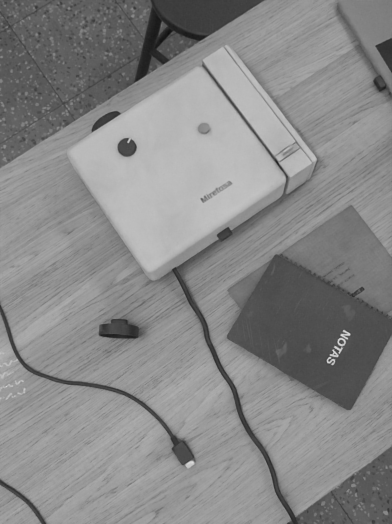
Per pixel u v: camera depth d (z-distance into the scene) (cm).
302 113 110.1
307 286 102.4
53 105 193.2
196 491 97.8
